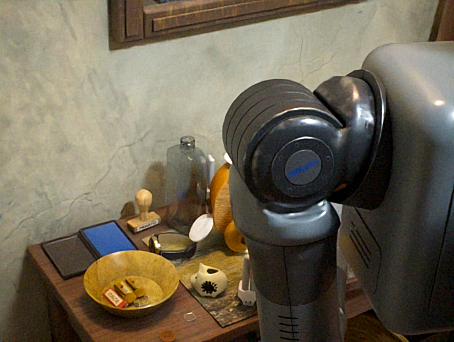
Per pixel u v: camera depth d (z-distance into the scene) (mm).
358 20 1723
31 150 1439
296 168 731
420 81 723
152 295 1413
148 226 1583
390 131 735
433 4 1824
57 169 1486
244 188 760
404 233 739
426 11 1822
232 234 1499
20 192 1465
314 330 845
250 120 742
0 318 1568
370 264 805
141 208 1560
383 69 764
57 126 1447
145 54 1479
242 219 777
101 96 1468
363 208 791
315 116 730
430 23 1846
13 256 1520
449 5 1768
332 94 764
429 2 1814
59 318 1544
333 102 754
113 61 1450
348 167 742
